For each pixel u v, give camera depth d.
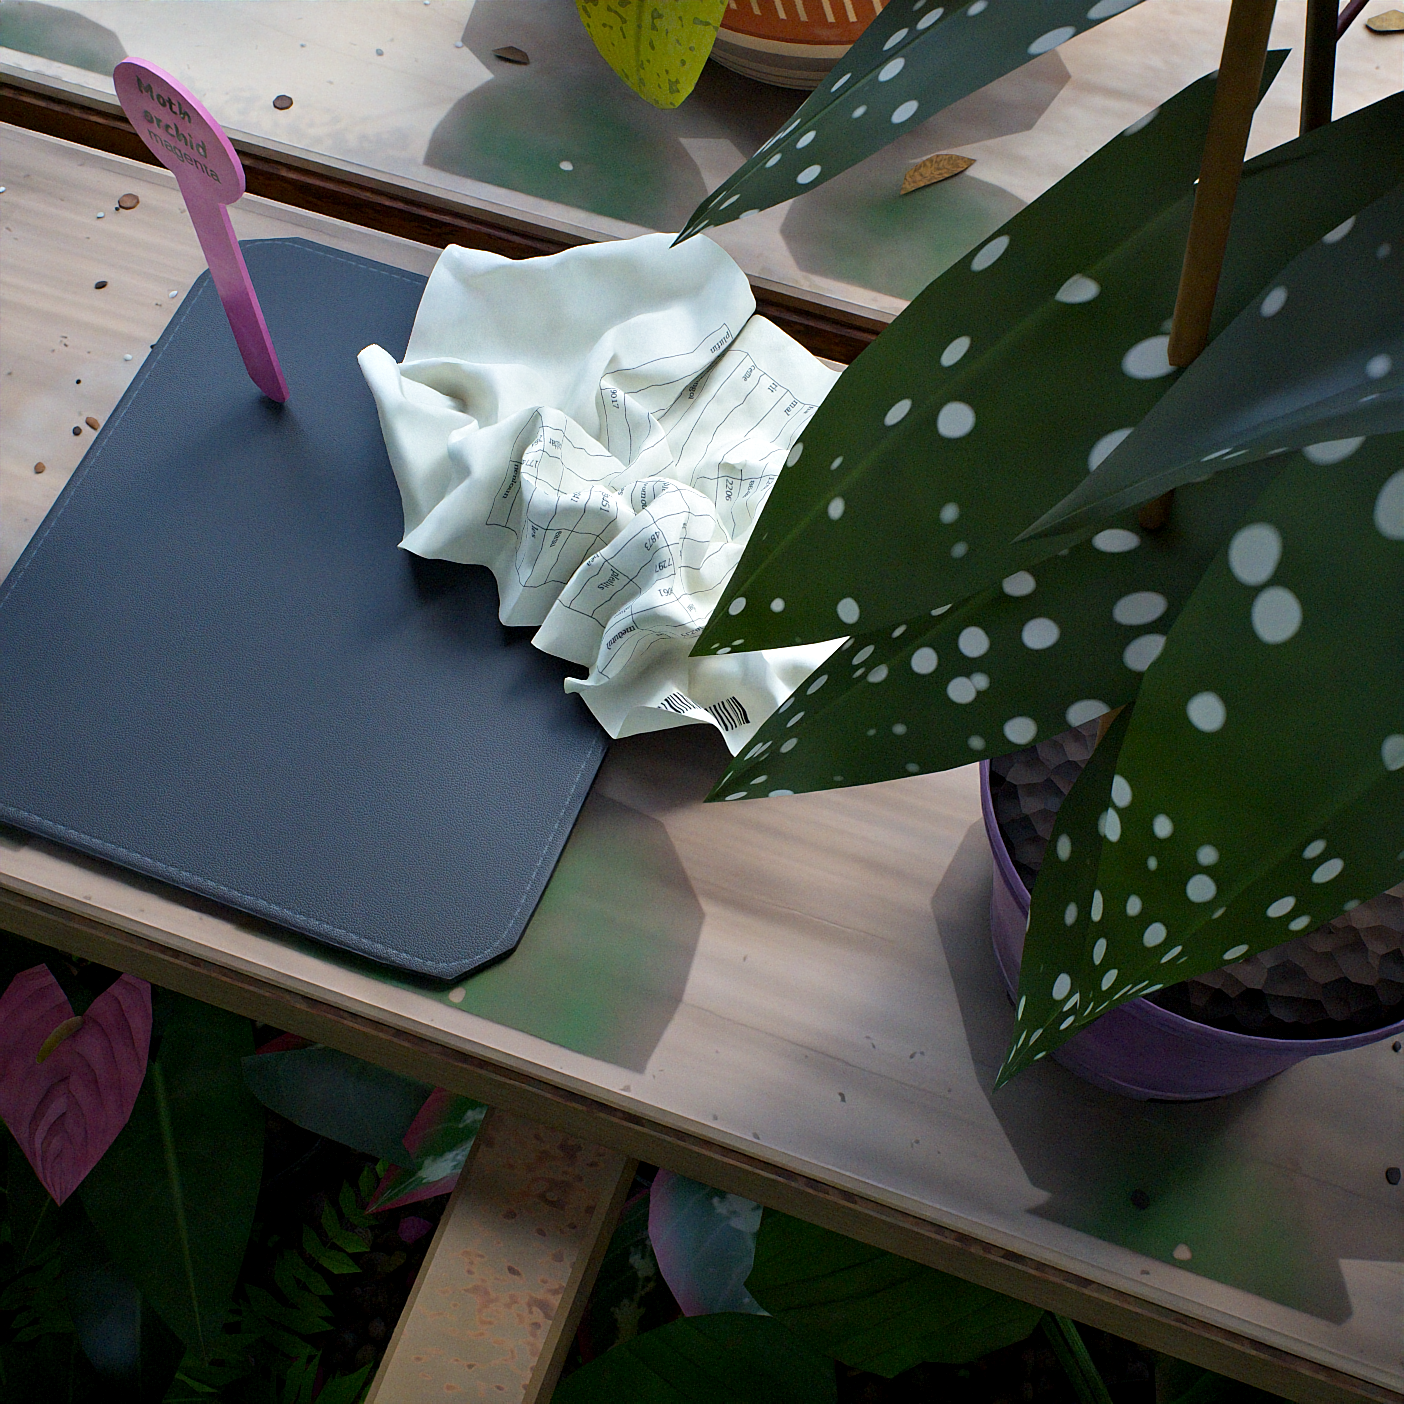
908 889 0.526
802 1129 0.496
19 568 0.571
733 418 0.590
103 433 0.594
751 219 0.637
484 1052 0.508
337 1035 0.538
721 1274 0.812
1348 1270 0.479
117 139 0.679
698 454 0.585
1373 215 0.218
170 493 0.583
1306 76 0.290
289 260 0.625
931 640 0.350
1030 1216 0.485
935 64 0.265
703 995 0.513
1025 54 0.250
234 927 0.523
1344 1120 0.496
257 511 0.580
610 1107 0.509
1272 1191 0.488
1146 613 0.327
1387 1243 0.482
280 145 0.655
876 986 0.514
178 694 0.551
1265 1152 0.492
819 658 0.531
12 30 0.680
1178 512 0.328
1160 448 0.227
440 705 0.549
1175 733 0.273
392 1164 0.817
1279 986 0.403
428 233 0.661
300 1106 0.815
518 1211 0.534
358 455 0.589
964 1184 0.489
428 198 0.649
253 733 0.545
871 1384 1.036
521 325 0.599
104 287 0.626
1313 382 0.215
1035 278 0.308
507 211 0.641
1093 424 0.298
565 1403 0.770
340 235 0.636
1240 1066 0.437
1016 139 0.652
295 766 0.540
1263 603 0.255
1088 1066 0.484
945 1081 0.502
